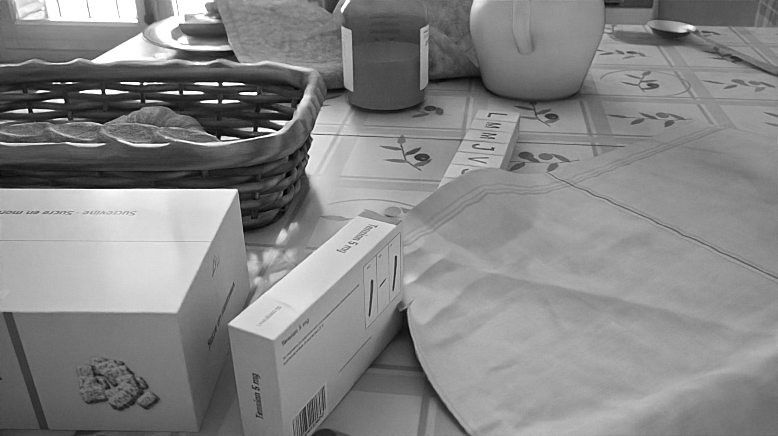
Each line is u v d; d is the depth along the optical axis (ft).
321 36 2.397
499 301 1.227
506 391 1.032
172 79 1.771
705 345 1.116
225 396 1.042
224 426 0.990
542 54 2.016
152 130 1.480
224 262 1.105
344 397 1.037
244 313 0.883
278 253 1.390
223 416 1.007
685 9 6.677
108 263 0.990
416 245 1.388
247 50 2.450
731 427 0.899
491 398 1.020
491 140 1.698
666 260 1.334
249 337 0.855
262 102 1.773
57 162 1.311
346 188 1.635
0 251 1.022
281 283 0.940
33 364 0.933
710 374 0.981
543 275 1.296
